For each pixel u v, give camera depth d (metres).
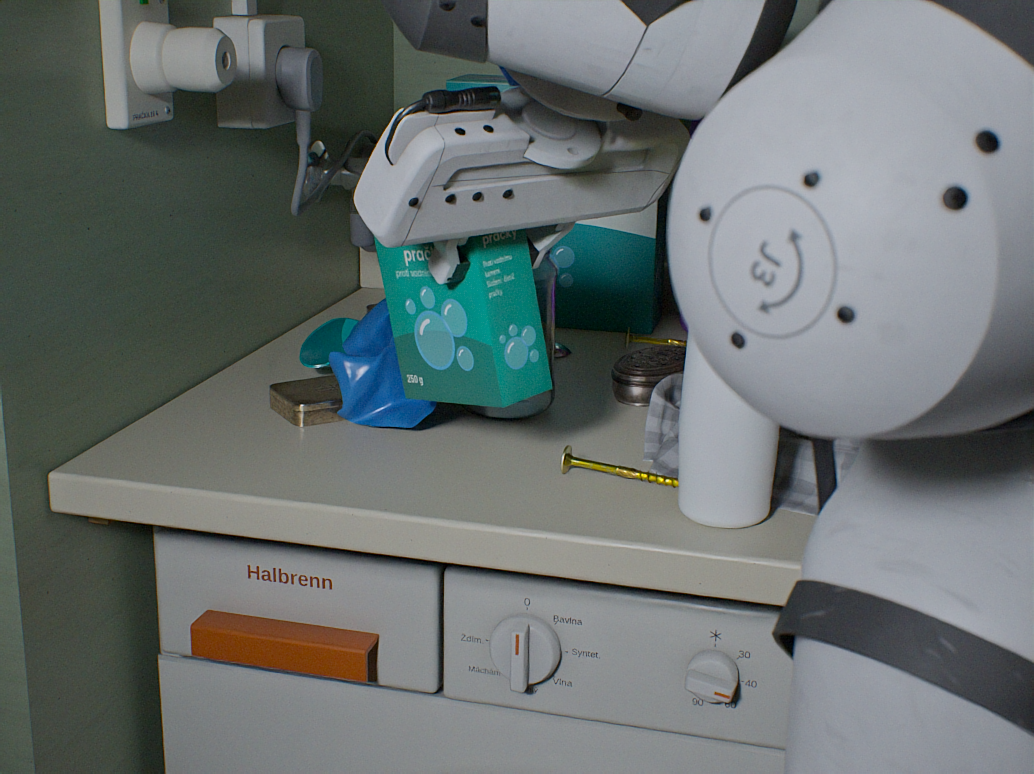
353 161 1.260
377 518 0.848
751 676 0.913
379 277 1.406
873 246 0.314
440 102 0.712
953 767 0.413
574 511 0.855
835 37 0.337
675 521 0.843
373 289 1.409
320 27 1.266
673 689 0.930
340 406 1.007
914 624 0.410
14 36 0.832
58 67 0.878
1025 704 0.396
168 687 1.042
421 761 1.002
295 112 1.111
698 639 0.915
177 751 1.056
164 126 1.012
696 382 0.813
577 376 1.130
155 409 1.038
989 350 0.322
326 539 0.862
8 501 0.872
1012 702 0.396
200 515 0.880
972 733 0.408
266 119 1.082
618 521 0.841
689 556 0.803
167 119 0.985
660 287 1.299
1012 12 0.320
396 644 0.976
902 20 0.330
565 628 0.938
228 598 1.001
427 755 0.999
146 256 1.005
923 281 0.313
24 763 0.927
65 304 0.910
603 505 0.865
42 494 0.905
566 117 0.782
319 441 0.969
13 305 0.856
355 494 0.875
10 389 0.861
